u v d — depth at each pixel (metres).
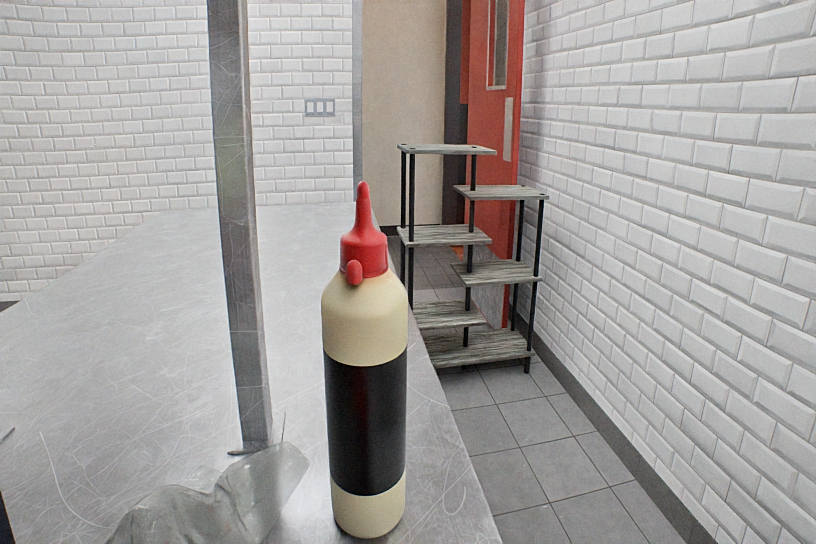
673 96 1.378
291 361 0.540
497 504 1.543
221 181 0.340
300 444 0.405
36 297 0.685
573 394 2.114
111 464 0.360
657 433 1.501
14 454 0.364
